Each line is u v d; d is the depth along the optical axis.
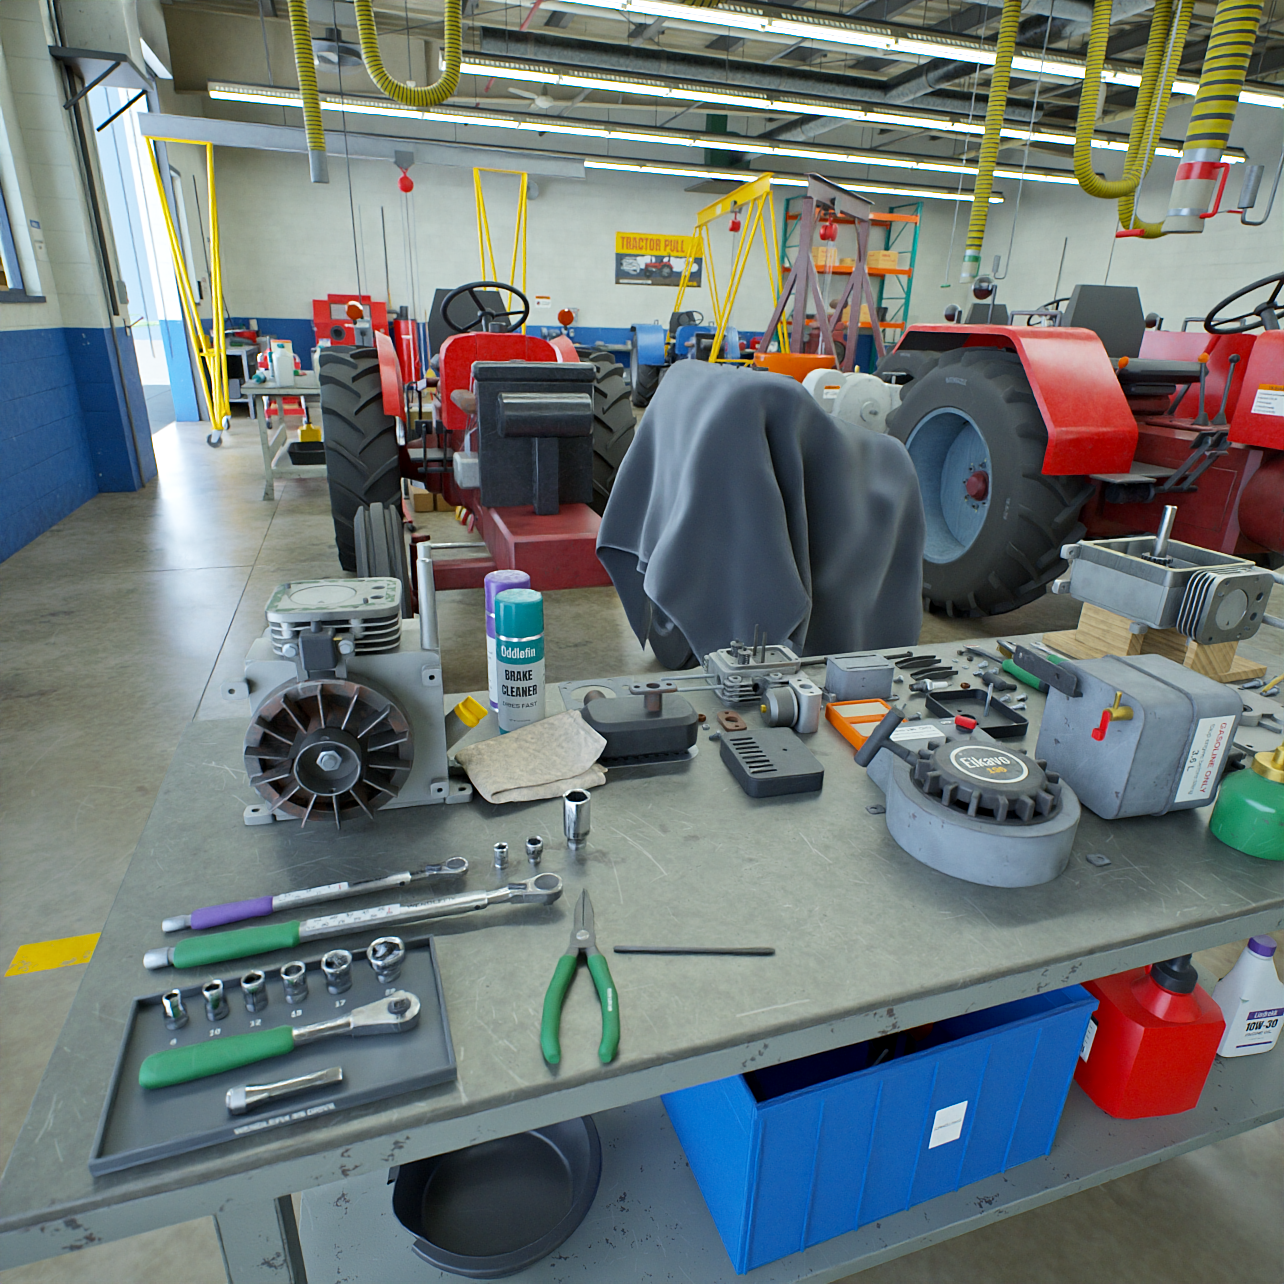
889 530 2.156
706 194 15.819
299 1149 0.574
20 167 5.417
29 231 5.469
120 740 2.791
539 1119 0.636
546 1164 1.188
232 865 0.857
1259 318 12.417
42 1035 1.663
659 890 0.840
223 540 5.202
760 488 1.850
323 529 5.535
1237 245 12.630
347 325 14.138
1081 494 3.544
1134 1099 1.265
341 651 0.834
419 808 0.966
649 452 2.257
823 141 16.142
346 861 0.869
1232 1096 1.333
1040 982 0.777
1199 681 0.975
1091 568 1.459
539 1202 1.136
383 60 11.476
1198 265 13.239
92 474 6.263
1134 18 10.665
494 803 0.981
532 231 15.107
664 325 16.462
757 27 6.918
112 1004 0.683
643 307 16.210
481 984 0.716
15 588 4.222
